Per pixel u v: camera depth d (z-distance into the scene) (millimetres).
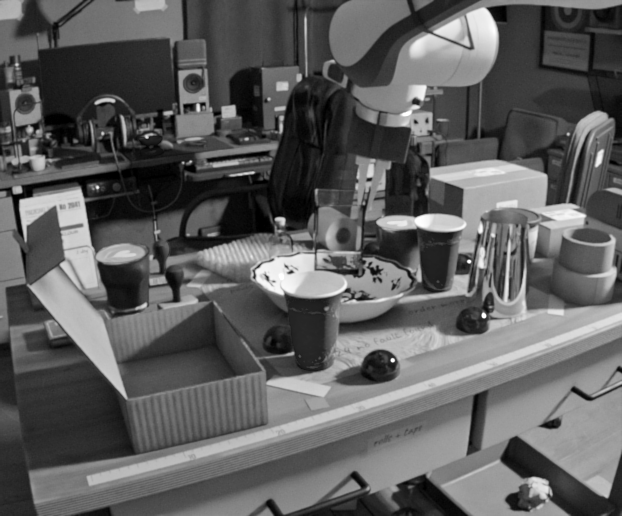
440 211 1288
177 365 818
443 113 3955
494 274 913
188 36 3087
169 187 3338
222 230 3506
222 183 3464
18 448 1982
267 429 693
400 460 788
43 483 599
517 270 909
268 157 2894
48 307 567
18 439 2029
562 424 2069
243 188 2327
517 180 1276
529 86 3694
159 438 653
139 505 637
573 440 1981
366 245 1157
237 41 3198
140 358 831
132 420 633
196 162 2680
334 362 826
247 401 680
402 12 539
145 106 2877
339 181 1870
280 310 973
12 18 2709
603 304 962
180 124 2994
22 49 2780
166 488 631
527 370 826
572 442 1972
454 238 981
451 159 3529
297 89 2096
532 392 867
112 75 2768
